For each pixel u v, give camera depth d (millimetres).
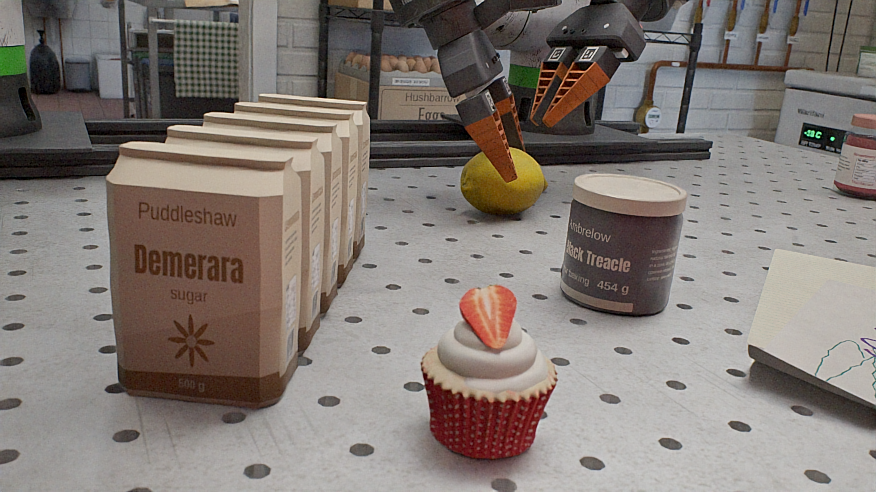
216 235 369
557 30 863
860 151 1024
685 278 665
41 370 421
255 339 385
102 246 622
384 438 382
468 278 617
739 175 1142
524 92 1151
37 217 683
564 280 592
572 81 801
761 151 1385
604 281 559
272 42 2011
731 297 622
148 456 352
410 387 443
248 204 364
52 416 378
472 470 362
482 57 739
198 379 395
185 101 3851
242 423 385
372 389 429
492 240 723
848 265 733
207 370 393
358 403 413
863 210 975
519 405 359
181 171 372
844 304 623
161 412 389
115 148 842
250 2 1968
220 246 371
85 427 371
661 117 2618
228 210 366
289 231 389
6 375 413
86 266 577
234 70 3688
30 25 6515
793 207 961
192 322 384
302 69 2083
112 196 369
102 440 362
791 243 796
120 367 402
